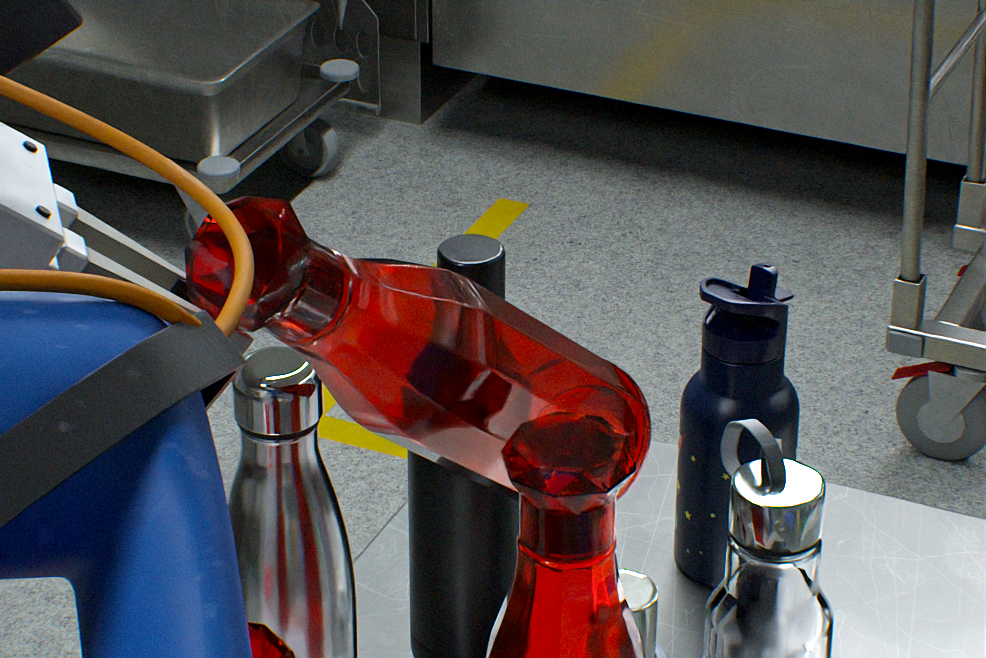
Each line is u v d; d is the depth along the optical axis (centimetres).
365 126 422.1
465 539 143.4
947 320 331.1
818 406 348.1
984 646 153.2
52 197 103.6
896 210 397.1
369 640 153.5
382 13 414.3
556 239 388.7
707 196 401.0
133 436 70.2
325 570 132.2
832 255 384.6
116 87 378.1
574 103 429.8
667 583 158.6
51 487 68.2
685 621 155.2
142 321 71.8
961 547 161.9
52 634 304.1
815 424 344.2
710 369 152.4
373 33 408.6
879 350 360.8
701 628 154.6
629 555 161.1
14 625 305.6
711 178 406.2
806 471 129.6
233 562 70.4
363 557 160.9
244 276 78.5
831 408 347.7
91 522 70.5
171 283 109.0
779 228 391.9
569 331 365.2
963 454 334.4
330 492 132.1
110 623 71.2
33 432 68.5
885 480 332.7
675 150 414.7
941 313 332.7
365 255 384.3
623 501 166.3
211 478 70.7
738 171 408.4
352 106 415.8
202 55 404.7
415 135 419.2
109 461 70.0
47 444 68.5
